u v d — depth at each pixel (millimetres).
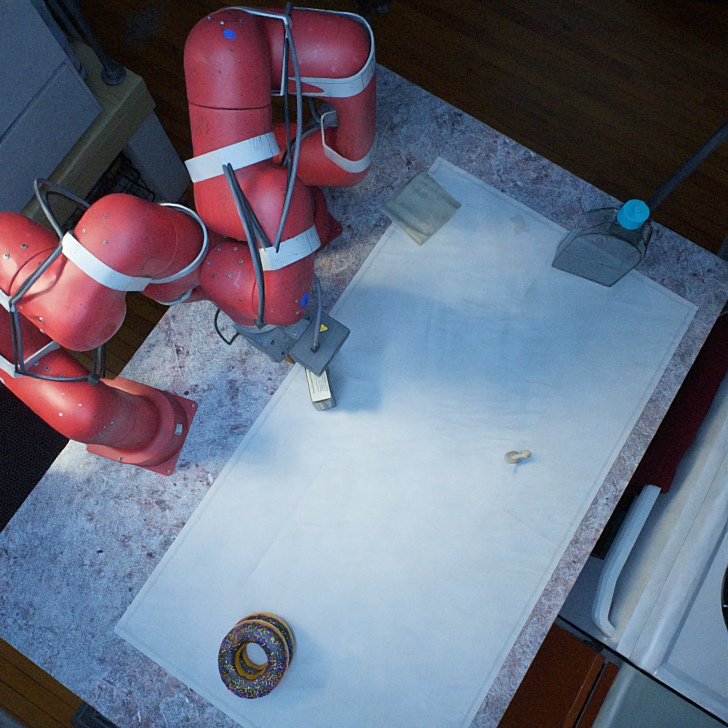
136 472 962
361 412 983
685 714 955
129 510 950
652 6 2224
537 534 944
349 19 590
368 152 743
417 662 904
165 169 1762
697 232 2034
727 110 2134
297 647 908
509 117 2123
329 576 929
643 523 1025
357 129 674
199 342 1008
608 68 2167
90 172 1466
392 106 1104
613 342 1011
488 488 958
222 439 974
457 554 937
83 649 907
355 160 740
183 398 982
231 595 923
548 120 2123
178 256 607
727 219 2045
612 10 2220
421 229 1046
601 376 998
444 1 2224
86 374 732
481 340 1010
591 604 1117
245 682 840
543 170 1078
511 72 2162
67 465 964
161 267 594
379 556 936
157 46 2177
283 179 569
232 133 545
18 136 1232
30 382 706
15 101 1177
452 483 960
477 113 2126
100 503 952
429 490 958
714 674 908
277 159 779
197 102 536
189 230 624
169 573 929
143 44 2179
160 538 941
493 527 946
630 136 2110
